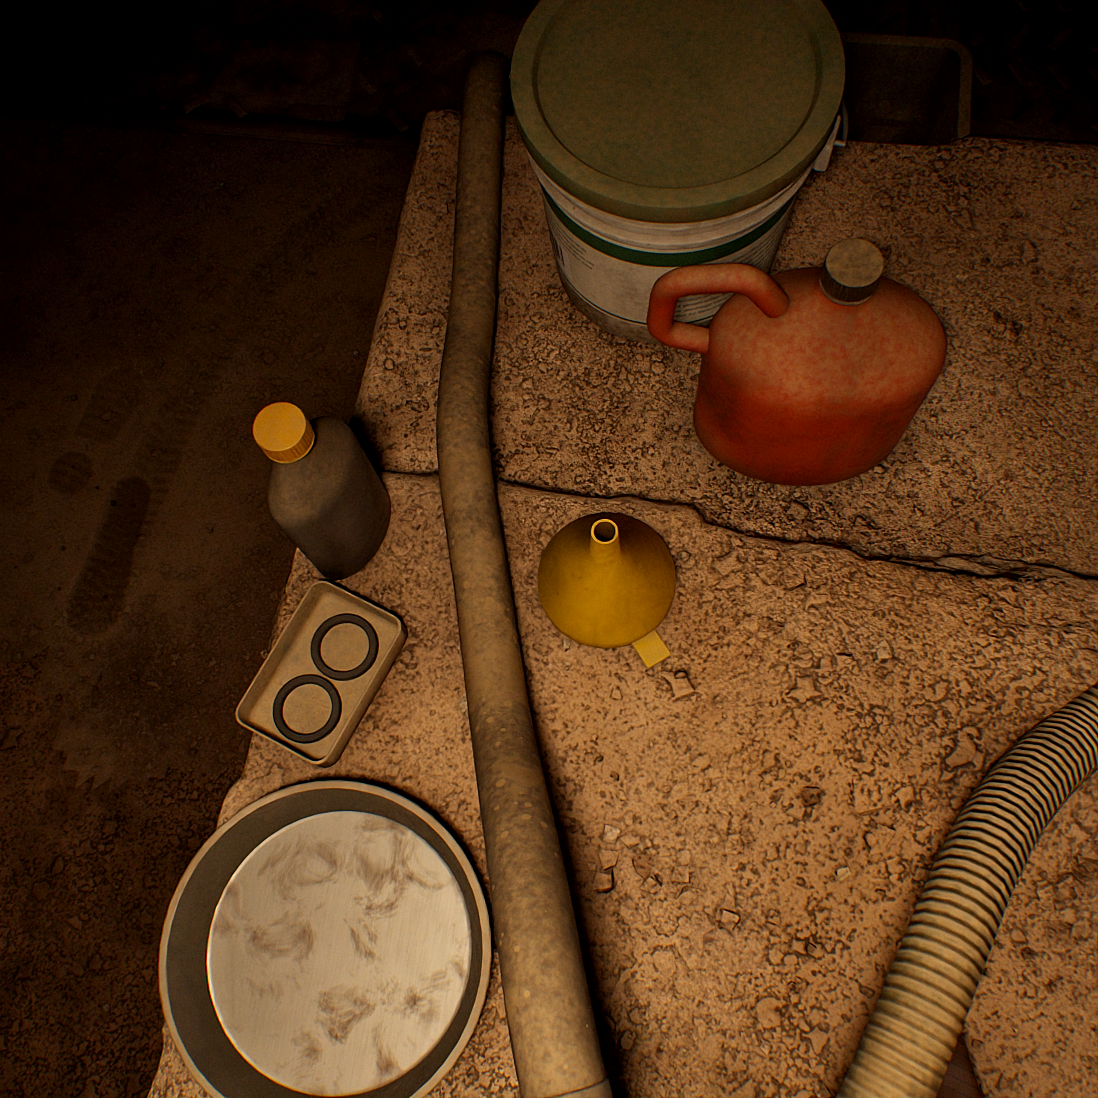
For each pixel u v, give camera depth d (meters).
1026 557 0.918
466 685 0.777
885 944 0.759
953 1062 0.695
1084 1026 0.733
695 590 0.850
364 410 1.025
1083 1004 0.737
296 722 0.840
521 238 1.072
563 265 0.983
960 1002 0.593
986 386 0.982
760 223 0.856
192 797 1.793
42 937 1.740
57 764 1.830
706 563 0.855
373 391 1.031
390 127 2.183
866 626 0.795
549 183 0.861
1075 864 0.744
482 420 0.880
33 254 2.163
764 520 0.953
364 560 0.865
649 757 0.813
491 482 0.858
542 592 0.842
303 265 2.102
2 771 1.832
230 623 1.883
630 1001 0.761
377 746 0.834
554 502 0.882
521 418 1.011
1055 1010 0.737
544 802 0.653
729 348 0.818
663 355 1.018
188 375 2.048
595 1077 0.520
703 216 0.793
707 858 0.786
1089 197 1.035
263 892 0.800
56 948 1.733
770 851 0.778
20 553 1.957
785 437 0.865
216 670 1.857
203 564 1.921
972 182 1.050
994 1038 0.735
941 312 1.009
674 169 0.800
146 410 2.032
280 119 2.213
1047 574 0.831
